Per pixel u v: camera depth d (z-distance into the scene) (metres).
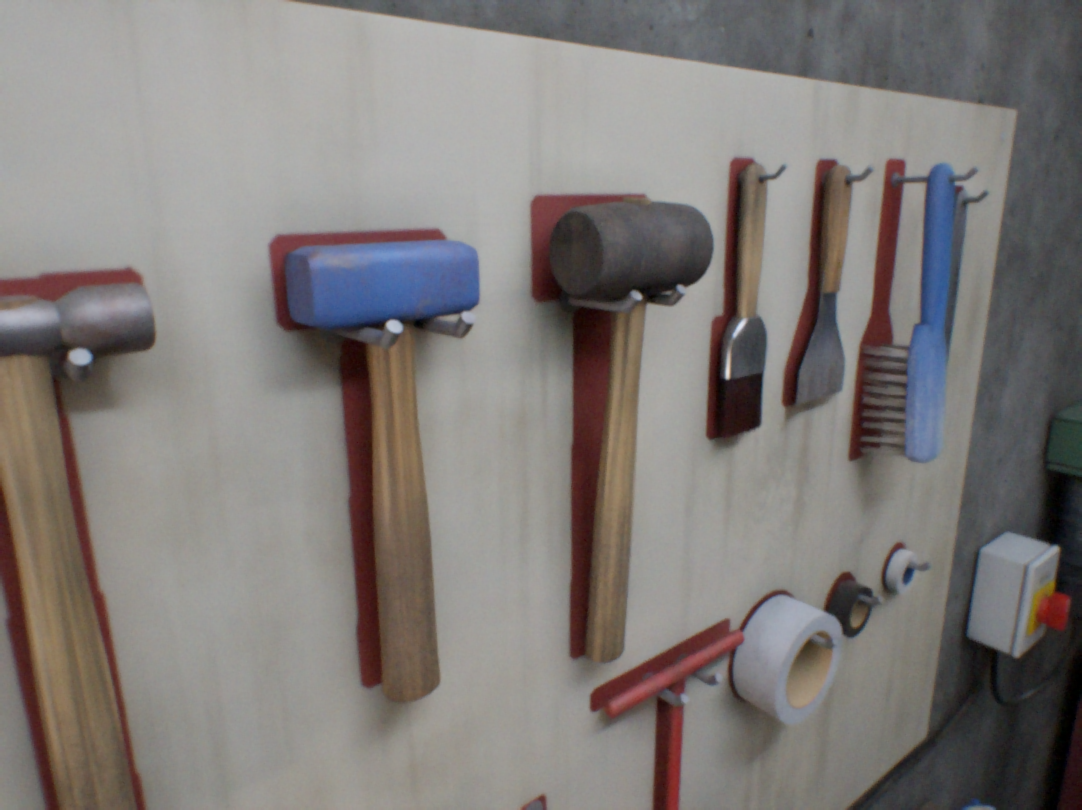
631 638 0.629
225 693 0.416
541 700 0.576
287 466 0.412
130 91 0.333
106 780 0.353
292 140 0.380
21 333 0.293
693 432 0.626
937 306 0.721
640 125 0.522
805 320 0.694
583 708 0.609
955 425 0.949
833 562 0.822
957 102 0.790
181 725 0.404
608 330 0.542
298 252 0.370
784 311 0.672
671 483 0.621
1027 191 0.992
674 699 0.627
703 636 0.694
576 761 0.617
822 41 0.661
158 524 0.376
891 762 1.040
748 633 0.724
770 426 0.694
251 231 0.376
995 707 1.347
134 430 0.361
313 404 0.415
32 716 0.358
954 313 0.863
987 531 1.148
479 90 0.439
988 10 0.832
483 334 0.475
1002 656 1.314
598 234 0.440
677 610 0.661
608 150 0.509
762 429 0.687
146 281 0.352
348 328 0.391
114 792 0.358
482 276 0.466
